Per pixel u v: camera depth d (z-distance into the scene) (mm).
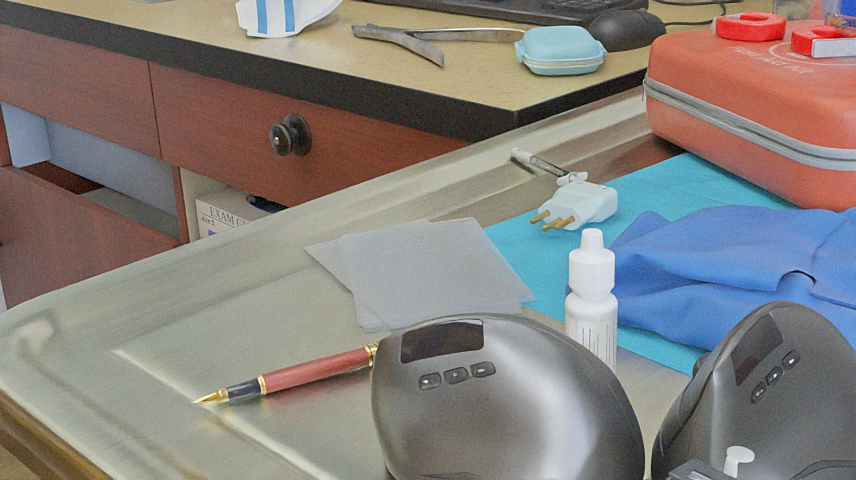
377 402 464
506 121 1023
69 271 1886
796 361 443
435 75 1151
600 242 511
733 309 553
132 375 569
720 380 420
